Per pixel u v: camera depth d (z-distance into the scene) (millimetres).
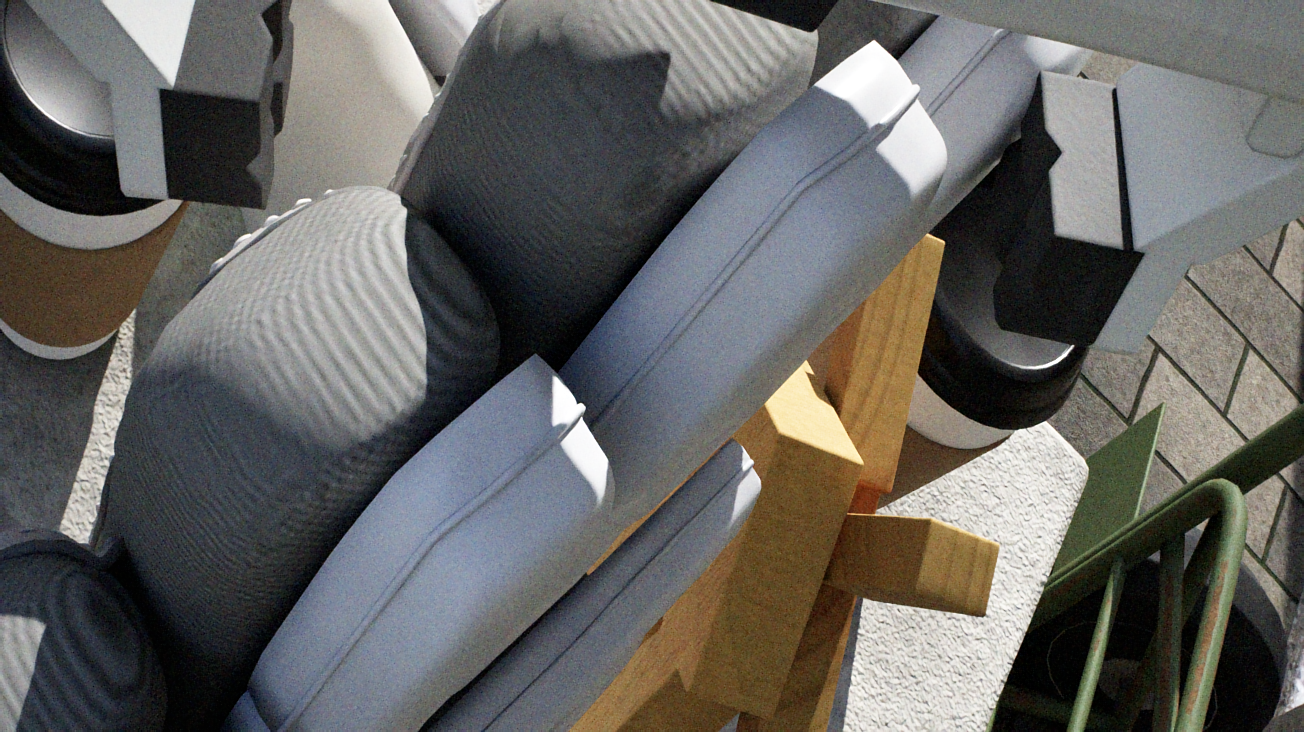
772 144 141
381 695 146
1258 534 1774
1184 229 159
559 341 166
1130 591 1383
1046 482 577
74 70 357
